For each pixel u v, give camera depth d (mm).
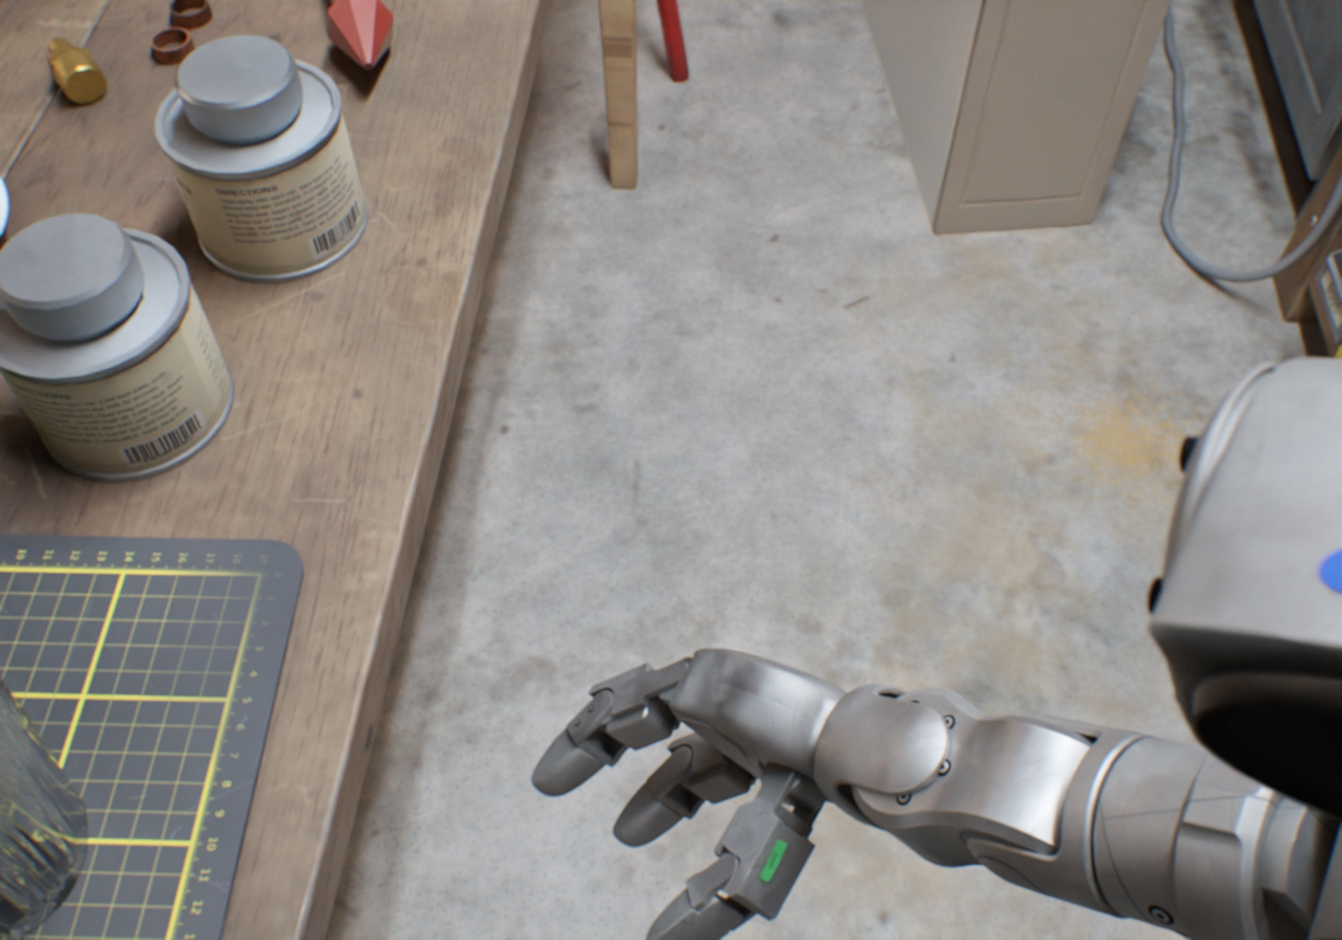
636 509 1528
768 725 516
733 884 504
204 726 429
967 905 1246
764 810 517
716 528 1511
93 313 444
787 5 2134
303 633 453
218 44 521
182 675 440
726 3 2139
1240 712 185
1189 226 1811
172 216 582
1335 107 1669
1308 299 1663
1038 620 1434
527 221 1827
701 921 515
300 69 547
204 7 665
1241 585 172
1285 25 1849
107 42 661
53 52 626
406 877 1266
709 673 542
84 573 465
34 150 610
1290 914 372
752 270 1765
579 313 1719
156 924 390
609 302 1731
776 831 509
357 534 478
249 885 400
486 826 1296
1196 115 1957
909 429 1597
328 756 425
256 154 514
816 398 1628
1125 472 1555
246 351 533
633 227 1818
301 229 539
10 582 463
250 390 520
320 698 438
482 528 1513
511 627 1433
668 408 1620
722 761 593
